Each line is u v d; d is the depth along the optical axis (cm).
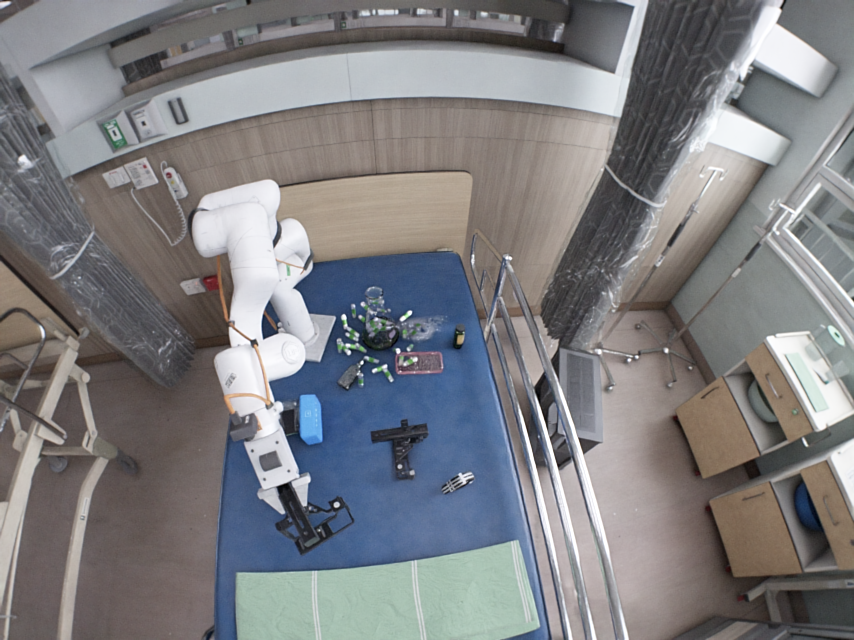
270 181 57.5
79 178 85.8
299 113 93.7
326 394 98.9
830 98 68.7
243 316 54.3
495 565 72.4
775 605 101.2
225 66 92.4
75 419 162.5
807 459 100.8
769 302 132.0
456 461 88.8
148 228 116.3
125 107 70.3
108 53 74.7
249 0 80.1
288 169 111.5
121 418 165.8
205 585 121.8
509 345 200.6
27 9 34.3
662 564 129.1
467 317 116.3
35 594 100.0
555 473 75.2
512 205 140.0
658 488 150.9
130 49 77.4
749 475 149.4
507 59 82.2
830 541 69.1
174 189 103.2
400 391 99.8
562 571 131.5
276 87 81.5
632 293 203.9
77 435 156.5
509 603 67.3
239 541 74.3
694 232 156.6
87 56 66.1
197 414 170.5
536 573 72.6
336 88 85.9
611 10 72.6
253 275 49.0
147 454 154.9
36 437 83.9
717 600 114.9
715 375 179.0
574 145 114.3
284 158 107.2
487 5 92.0
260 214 50.2
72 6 39.6
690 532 136.4
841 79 60.8
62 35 44.2
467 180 115.5
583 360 139.2
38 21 38.0
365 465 87.2
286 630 62.2
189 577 122.8
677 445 164.1
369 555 74.7
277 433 48.3
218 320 177.5
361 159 113.7
